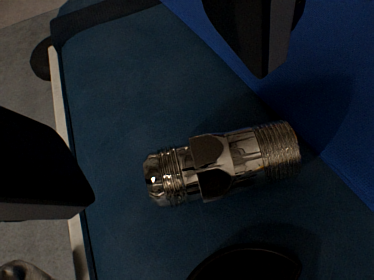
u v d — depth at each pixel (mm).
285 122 192
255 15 56
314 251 181
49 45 473
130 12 328
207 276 173
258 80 249
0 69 1612
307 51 259
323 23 275
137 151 237
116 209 216
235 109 242
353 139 210
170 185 184
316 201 196
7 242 1091
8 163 59
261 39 61
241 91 251
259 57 70
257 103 242
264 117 235
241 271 172
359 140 209
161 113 251
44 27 1750
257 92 243
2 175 55
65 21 335
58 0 1880
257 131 190
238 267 173
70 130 280
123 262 196
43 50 468
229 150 183
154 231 203
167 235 201
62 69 326
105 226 211
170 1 319
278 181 195
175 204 190
